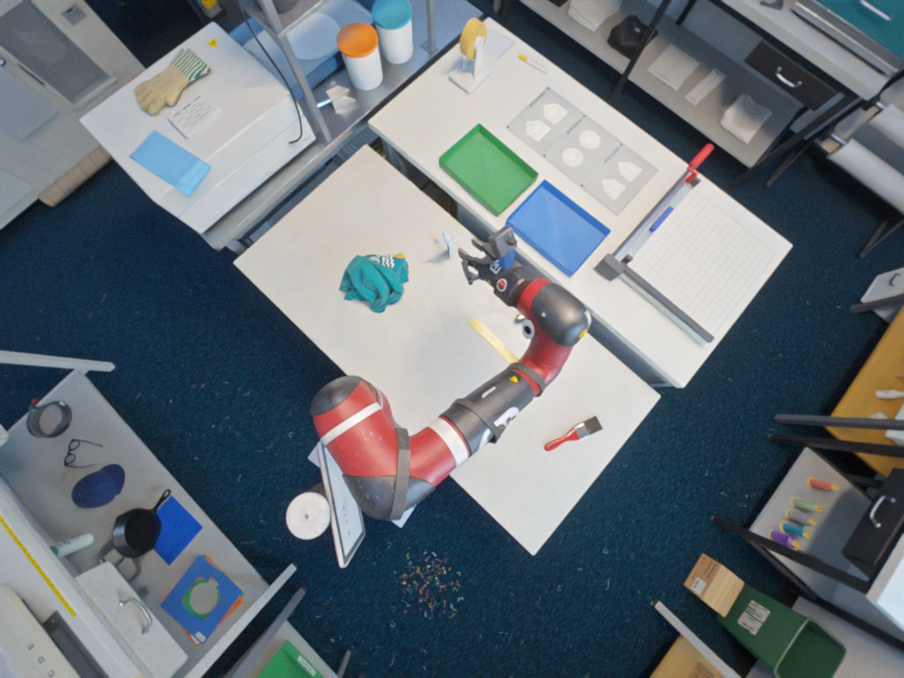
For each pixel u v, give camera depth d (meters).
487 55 1.264
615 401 1.116
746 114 2.038
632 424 1.103
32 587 0.925
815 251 2.112
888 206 2.072
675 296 1.062
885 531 1.184
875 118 1.714
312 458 1.173
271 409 1.899
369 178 1.254
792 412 1.927
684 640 1.536
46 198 1.979
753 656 1.664
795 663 1.489
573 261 1.115
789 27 1.436
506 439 1.091
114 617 0.998
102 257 2.052
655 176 1.179
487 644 1.701
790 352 1.991
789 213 2.158
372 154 1.273
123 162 0.945
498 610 1.729
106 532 1.591
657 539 1.798
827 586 1.582
